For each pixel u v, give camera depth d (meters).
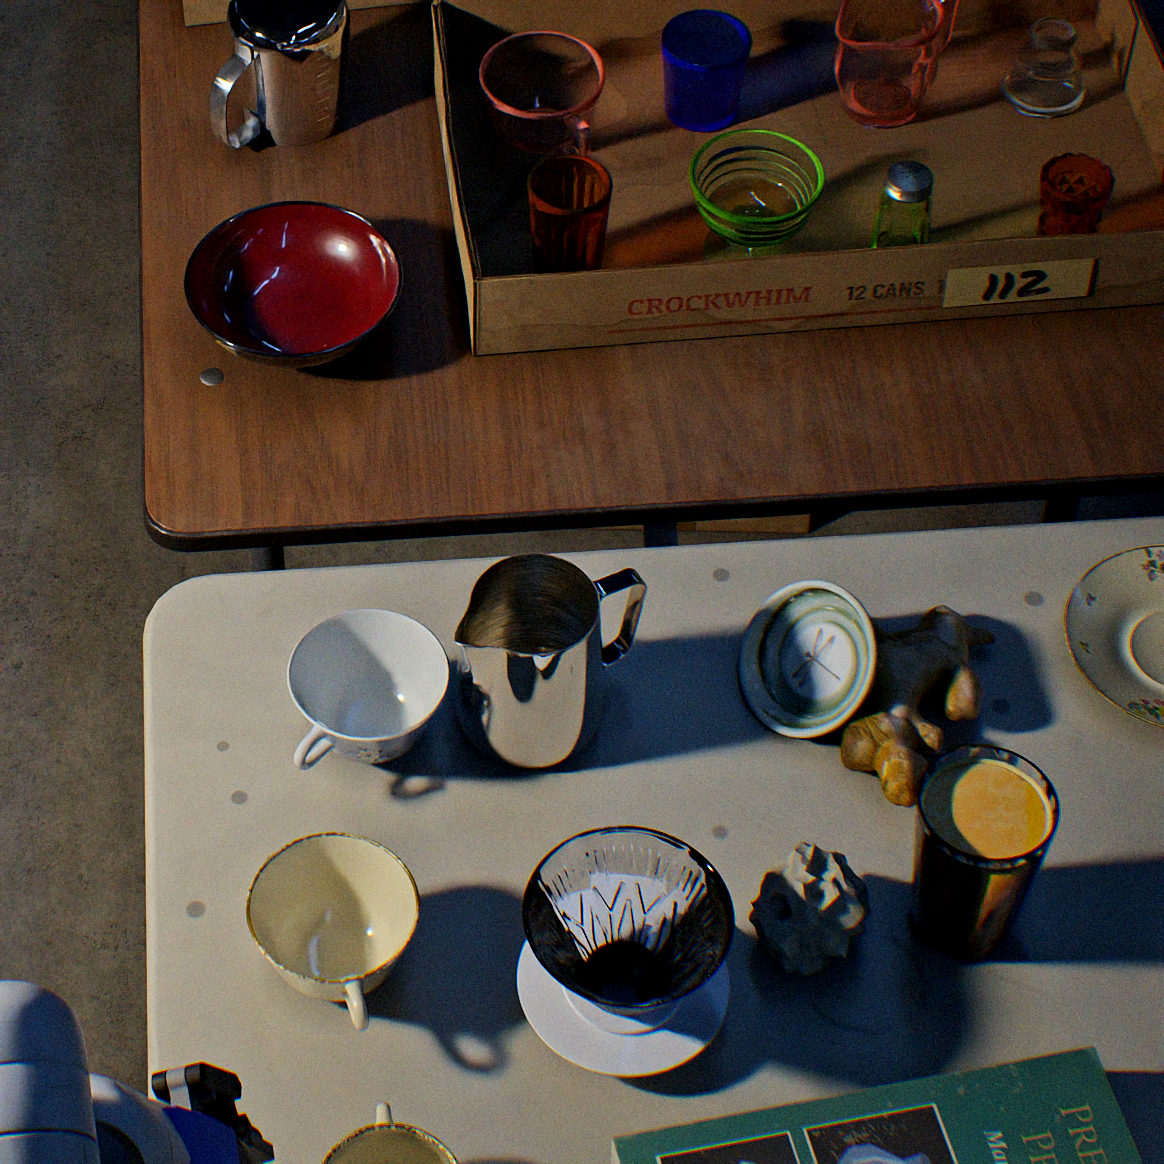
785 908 1.621
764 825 1.710
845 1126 1.545
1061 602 1.810
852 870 1.633
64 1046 1.110
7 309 3.077
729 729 1.758
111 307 3.071
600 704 1.738
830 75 2.153
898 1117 1.547
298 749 1.697
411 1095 1.602
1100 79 2.133
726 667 1.790
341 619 1.760
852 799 1.719
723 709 1.769
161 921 1.688
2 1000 1.110
